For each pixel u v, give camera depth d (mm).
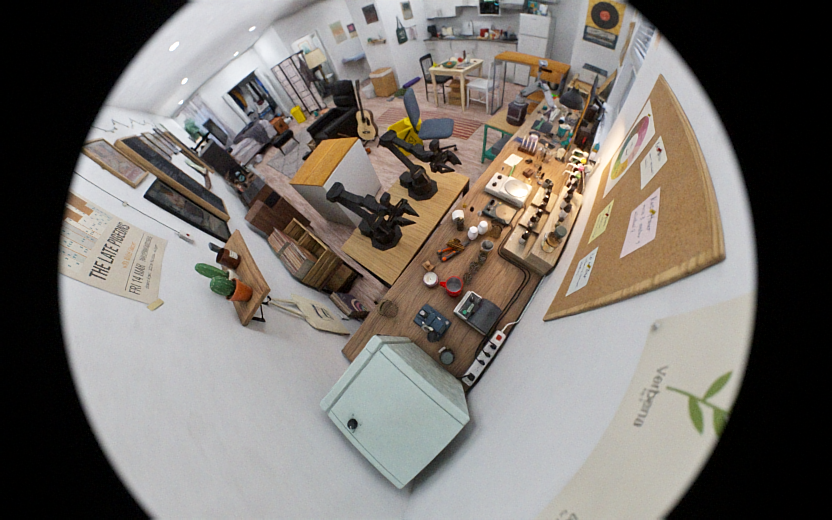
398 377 454
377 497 329
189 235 594
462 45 2663
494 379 593
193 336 339
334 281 2001
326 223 2542
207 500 108
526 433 246
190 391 235
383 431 415
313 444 374
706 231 74
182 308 362
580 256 477
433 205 1130
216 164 2268
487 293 868
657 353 110
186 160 1324
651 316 143
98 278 138
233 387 338
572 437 157
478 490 220
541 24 1448
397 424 414
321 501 244
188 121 2695
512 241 867
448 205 1104
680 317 96
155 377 183
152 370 185
